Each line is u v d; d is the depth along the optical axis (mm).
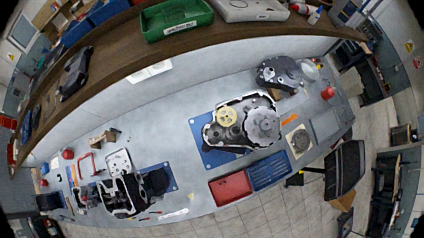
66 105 166
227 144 442
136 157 586
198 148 599
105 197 250
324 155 1481
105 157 560
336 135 634
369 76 1395
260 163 593
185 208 539
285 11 202
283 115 652
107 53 192
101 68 183
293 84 576
